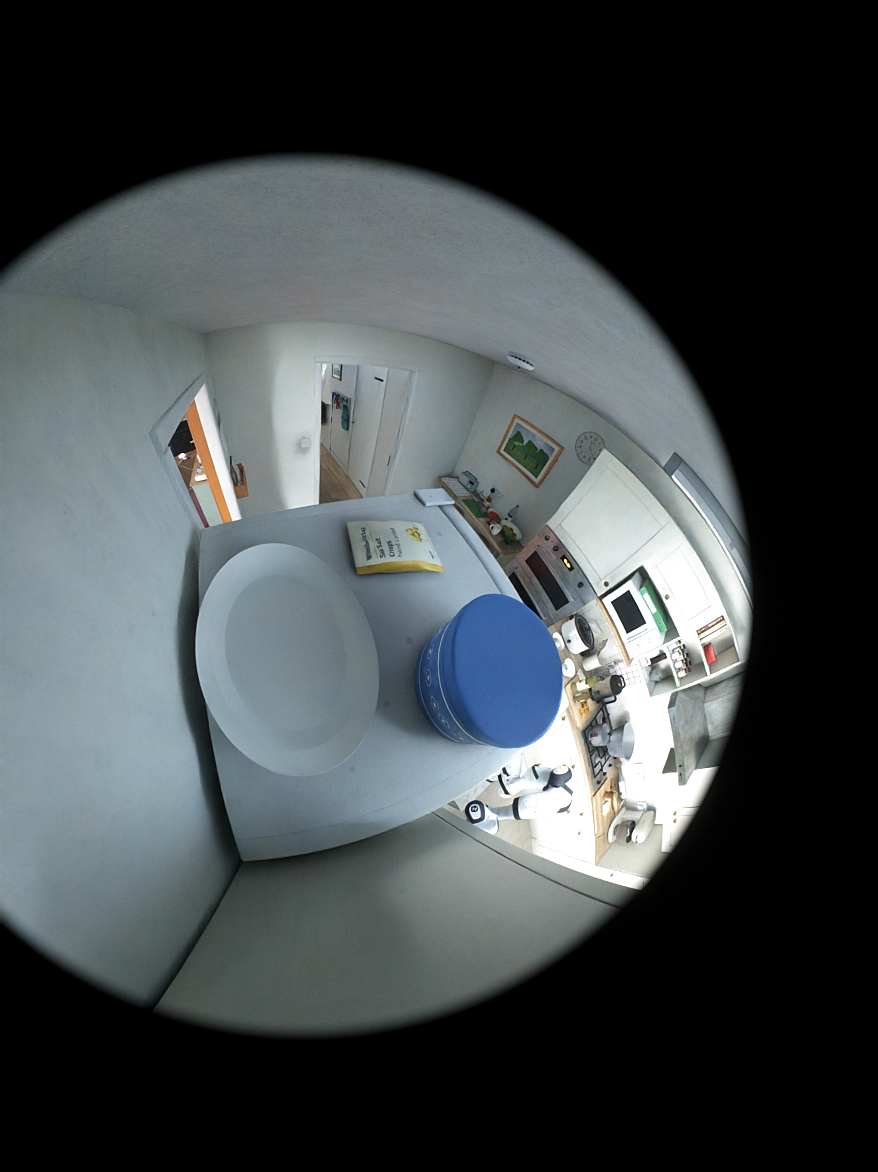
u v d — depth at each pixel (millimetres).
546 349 184
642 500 351
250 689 294
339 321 841
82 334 88
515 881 53
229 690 286
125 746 147
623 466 396
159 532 327
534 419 1081
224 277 143
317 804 223
